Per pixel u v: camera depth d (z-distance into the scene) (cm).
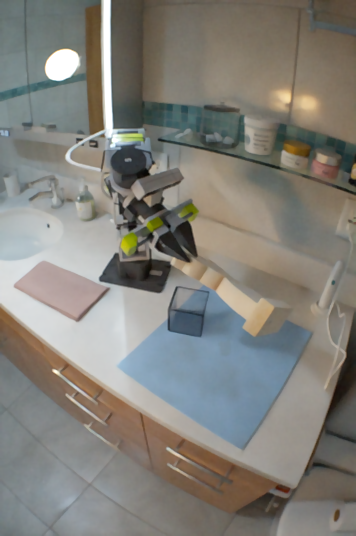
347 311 79.3
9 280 85.2
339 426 83.3
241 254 93.1
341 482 73.4
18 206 121.2
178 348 69.5
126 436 91.0
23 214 123.6
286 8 49.0
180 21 63.1
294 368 65.7
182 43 67.1
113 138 62.9
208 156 83.6
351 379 79.0
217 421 55.7
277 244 85.3
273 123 60.2
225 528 97.0
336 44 48.7
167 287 85.5
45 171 125.3
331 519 62.5
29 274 86.0
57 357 80.8
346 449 79.5
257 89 65.4
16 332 95.9
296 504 70.2
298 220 79.4
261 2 50.7
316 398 59.3
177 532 95.7
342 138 61.0
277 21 52.2
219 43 62.6
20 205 121.9
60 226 113.4
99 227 108.0
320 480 75.3
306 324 75.9
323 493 71.5
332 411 84.5
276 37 54.9
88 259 93.9
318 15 46.4
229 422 55.5
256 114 69.5
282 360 67.0
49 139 94.6
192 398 59.7
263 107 67.4
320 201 72.9
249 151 66.2
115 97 73.9
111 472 116.5
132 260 83.0
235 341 71.3
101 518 98.4
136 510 103.0
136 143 55.9
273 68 60.1
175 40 67.4
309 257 81.2
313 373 64.4
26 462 114.0
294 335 72.6
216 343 70.8
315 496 71.2
